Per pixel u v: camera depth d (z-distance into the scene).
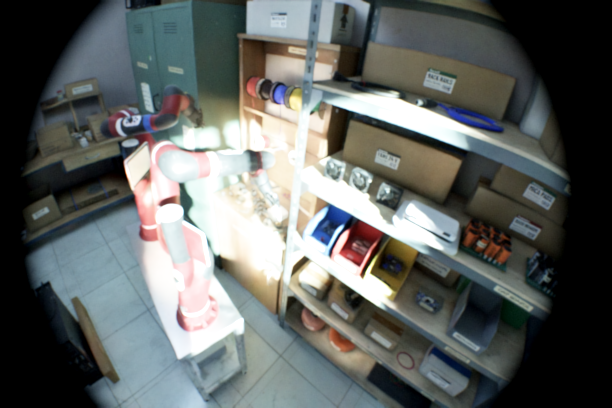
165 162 0.771
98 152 2.184
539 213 0.783
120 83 2.665
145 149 1.330
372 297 1.090
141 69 1.709
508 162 0.571
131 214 2.690
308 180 1.066
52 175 2.448
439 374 1.073
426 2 0.848
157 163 0.825
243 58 1.394
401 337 1.322
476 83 0.790
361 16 1.071
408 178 1.065
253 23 1.251
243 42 1.344
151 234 1.489
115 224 2.532
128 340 1.613
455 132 0.633
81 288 1.868
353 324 1.370
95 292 1.866
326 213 1.397
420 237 0.803
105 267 2.079
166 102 1.086
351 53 1.081
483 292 0.995
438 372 1.073
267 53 1.473
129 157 1.178
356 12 1.077
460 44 0.871
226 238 1.854
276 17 1.139
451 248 0.771
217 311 1.165
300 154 1.070
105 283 1.950
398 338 1.212
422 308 1.032
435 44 0.931
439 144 1.002
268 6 1.144
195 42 1.192
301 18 1.056
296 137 1.596
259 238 1.529
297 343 1.761
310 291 1.490
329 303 1.429
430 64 0.862
